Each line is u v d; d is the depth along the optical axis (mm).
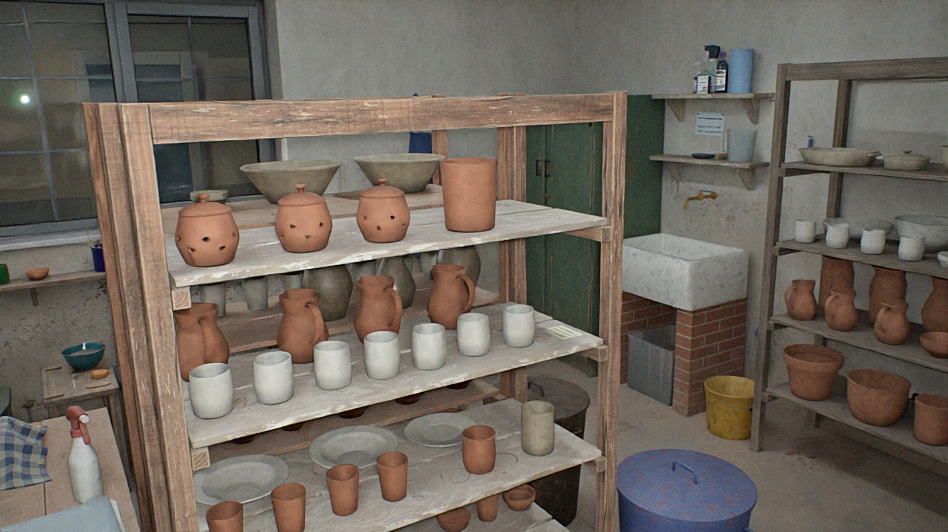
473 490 1894
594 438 3732
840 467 3397
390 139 4492
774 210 3277
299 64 4116
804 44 3599
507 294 2432
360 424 2288
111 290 2212
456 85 4662
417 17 4436
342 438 2122
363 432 2139
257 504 1851
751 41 3855
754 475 3344
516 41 4835
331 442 2097
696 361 3901
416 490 1900
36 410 3743
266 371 1604
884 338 2995
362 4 4242
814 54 3561
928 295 3253
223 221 1468
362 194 1667
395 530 2306
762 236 3963
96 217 3950
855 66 2873
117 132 1686
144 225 1332
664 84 4416
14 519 1700
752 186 3957
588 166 4219
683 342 3894
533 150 4669
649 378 4196
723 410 3653
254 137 1408
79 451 1740
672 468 2348
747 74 3771
